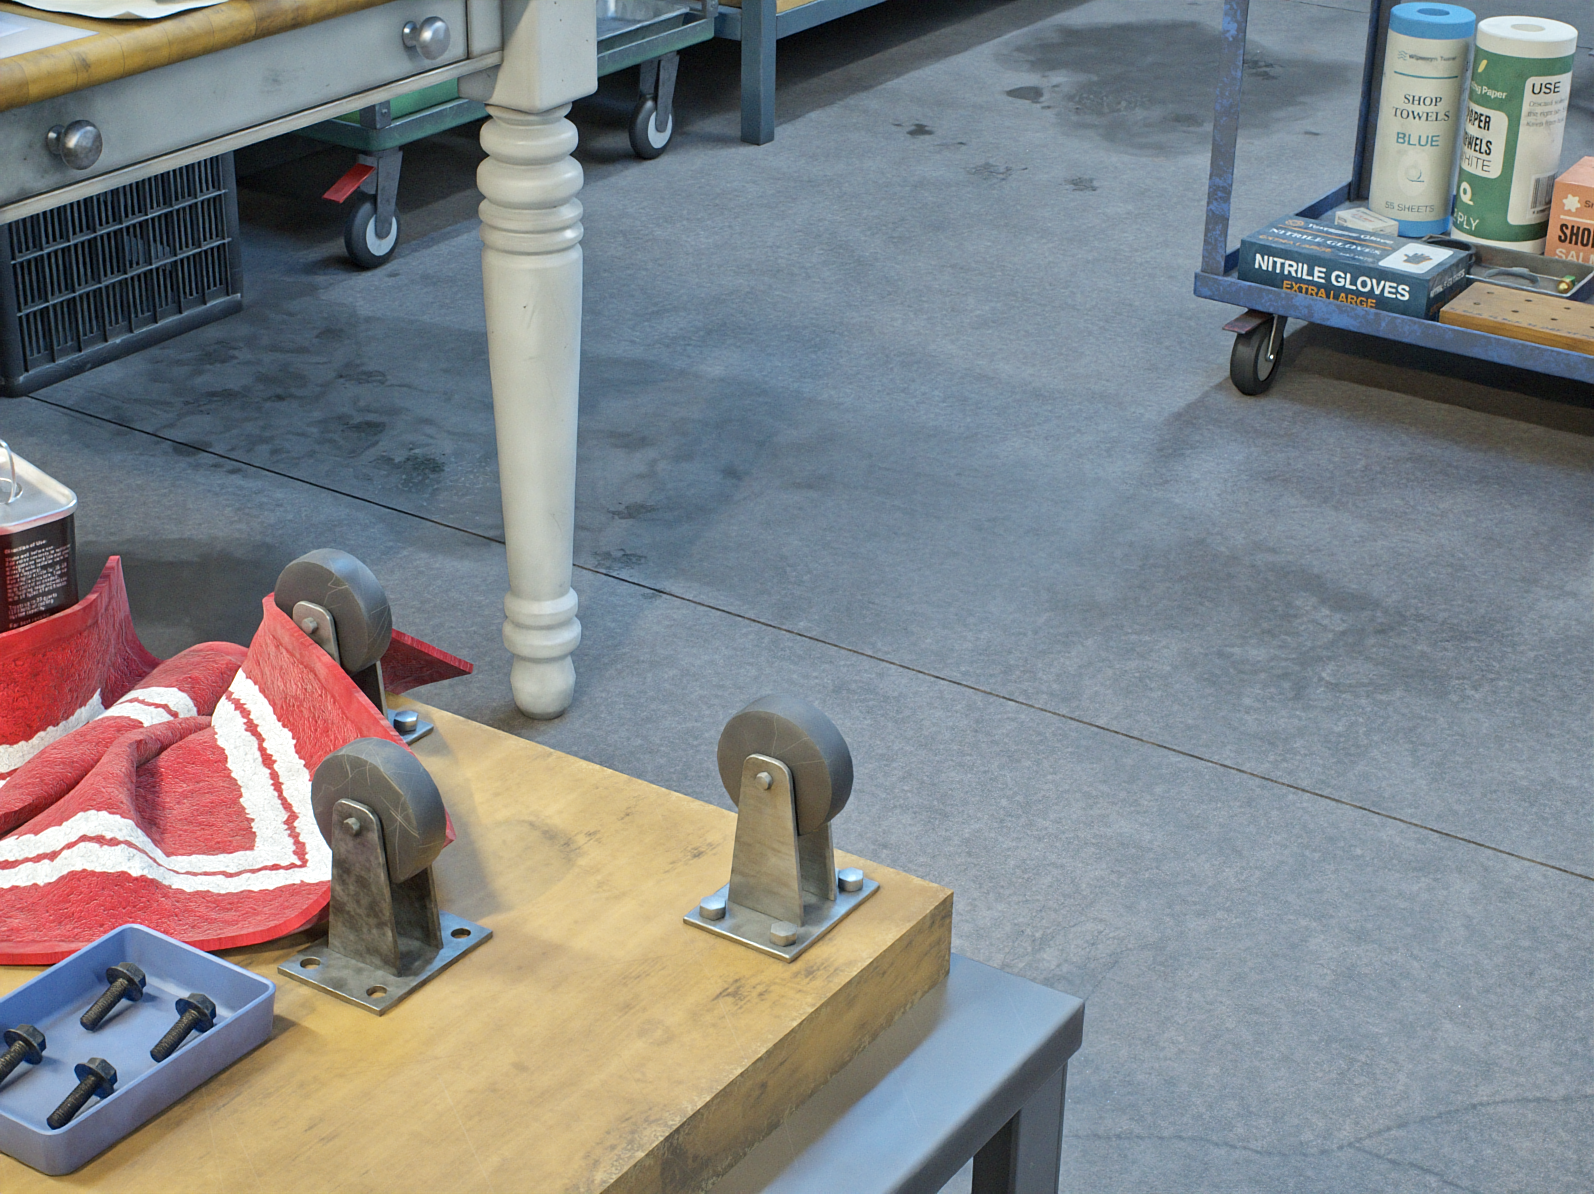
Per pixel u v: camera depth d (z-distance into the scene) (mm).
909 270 3756
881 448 3181
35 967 937
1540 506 3067
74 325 3321
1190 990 2180
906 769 2495
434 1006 921
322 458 3120
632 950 954
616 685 2632
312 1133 857
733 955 953
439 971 938
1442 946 2246
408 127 3622
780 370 3402
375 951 932
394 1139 855
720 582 2845
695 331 3521
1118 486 3094
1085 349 3491
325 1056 894
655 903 982
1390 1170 1976
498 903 980
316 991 928
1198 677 2672
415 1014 917
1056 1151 1021
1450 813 2443
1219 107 3201
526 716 2572
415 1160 846
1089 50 4859
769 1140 917
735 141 4301
